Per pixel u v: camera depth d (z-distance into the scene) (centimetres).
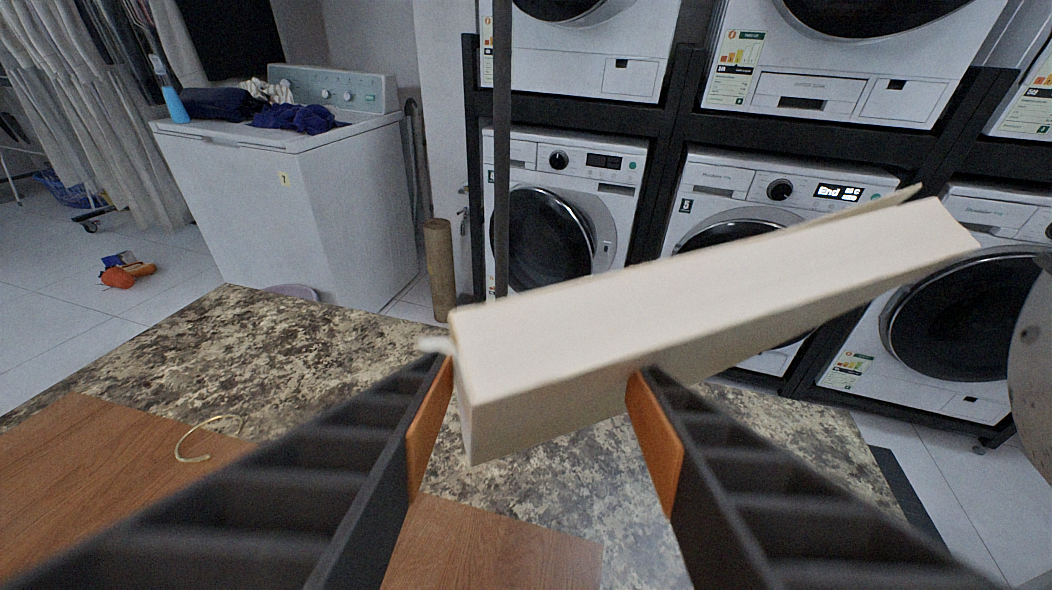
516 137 138.9
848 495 6.1
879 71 101.7
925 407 148.6
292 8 208.1
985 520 130.6
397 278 214.0
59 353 172.4
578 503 42.0
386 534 6.3
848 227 10.4
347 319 65.4
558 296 8.2
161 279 222.1
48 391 50.6
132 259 225.7
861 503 5.9
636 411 9.8
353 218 170.7
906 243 10.5
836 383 154.3
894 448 152.2
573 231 130.0
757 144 117.8
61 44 177.1
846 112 108.2
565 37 118.4
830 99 107.7
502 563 36.9
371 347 60.1
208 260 241.0
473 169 150.0
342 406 7.6
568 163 138.3
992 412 141.8
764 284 9.1
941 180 109.3
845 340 144.4
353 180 165.8
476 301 186.8
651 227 141.5
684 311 8.5
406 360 58.2
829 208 121.4
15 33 180.6
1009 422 141.8
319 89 182.7
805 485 6.7
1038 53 92.9
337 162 155.3
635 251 148.4
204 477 5.6
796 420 52.4
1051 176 102.1
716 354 13.0
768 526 5.9
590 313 8.1
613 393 13.2
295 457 6.8
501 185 43.2
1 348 173.2
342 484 5.7
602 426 50.2
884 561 5.7
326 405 50.9
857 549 6.0
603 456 46.7
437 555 37.2
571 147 135.2
